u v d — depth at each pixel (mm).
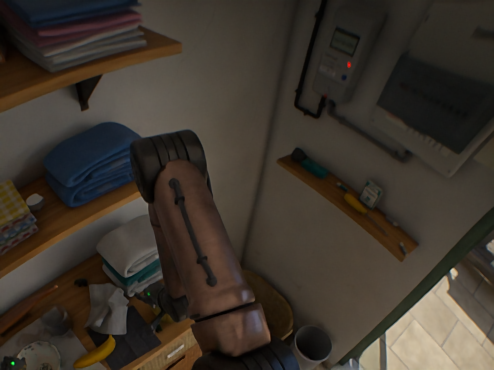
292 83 926
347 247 1262
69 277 1082
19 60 418
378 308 1315
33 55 416
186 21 616
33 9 337
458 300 2198
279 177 1315
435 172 756
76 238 1011
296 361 395
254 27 725
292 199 1343
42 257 972
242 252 1922
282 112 1055
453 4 546
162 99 776
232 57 770
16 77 390
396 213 966
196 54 703
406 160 795
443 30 563
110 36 408
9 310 1027
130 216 1099
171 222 381
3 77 391
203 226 372
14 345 976
